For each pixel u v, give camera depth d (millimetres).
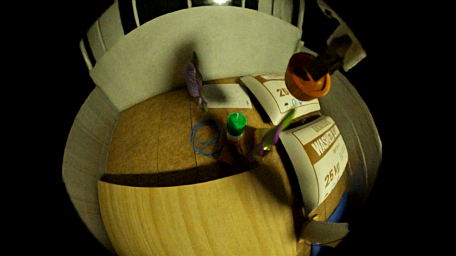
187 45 371
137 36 198
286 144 296
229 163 283
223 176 304
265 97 390
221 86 560
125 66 298
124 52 225
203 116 441
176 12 180
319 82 91
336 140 208
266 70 613
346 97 176
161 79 494
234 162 328
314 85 98
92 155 189
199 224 162
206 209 186
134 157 336
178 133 399
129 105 534
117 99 433
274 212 164
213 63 511
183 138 385
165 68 444
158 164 326
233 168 317
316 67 71
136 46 244
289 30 290
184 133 398
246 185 216
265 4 188
